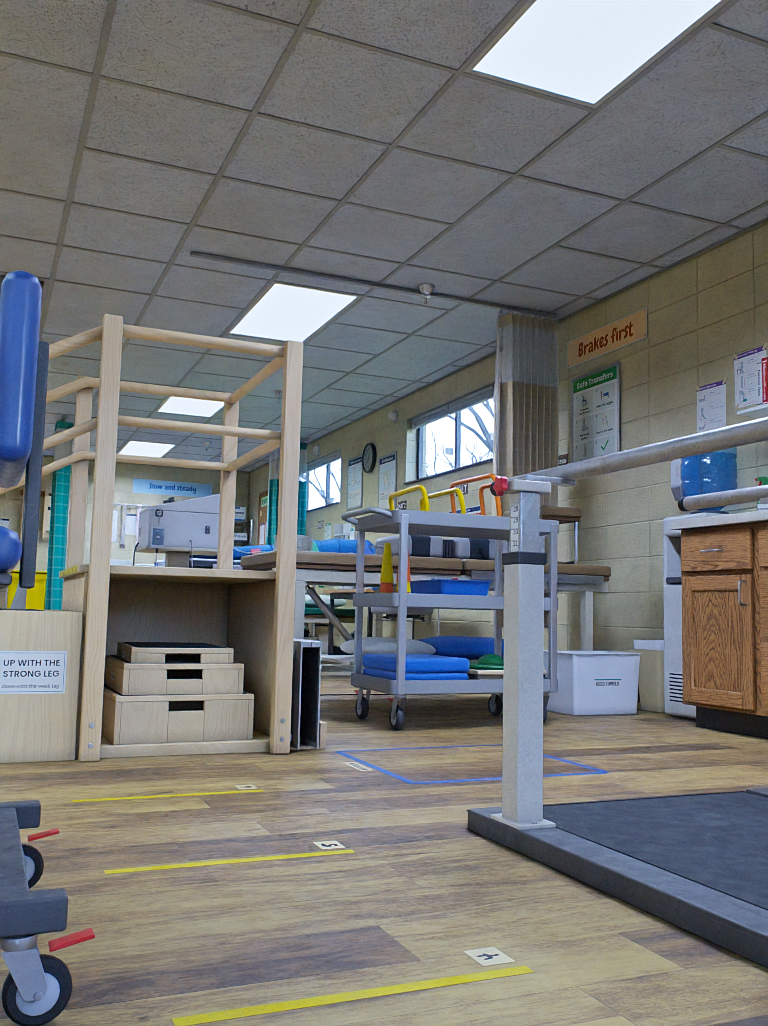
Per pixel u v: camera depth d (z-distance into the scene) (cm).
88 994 115.3
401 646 375.7
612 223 474.3
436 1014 111.8
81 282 578.9
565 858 173.5
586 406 596.9
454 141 395.5
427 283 566.3
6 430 120.4
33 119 385.4
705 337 501.4
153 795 237.7
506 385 596.7
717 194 439.3
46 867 170.5
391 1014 111.5
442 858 183.0
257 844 190.6
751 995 119.6
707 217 464.7
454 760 305.3
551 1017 111.7
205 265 545.0
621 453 187.8
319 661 318.9
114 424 297.6
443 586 394.9
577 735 376.5
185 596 387.5
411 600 380.0
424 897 157.7
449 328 654.9
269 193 448.9
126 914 145.5
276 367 342.5
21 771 267.4
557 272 543.6
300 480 1075.1
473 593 400.3
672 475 503.9
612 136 388.4
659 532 525.9
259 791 245.7
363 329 662.1
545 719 404.3
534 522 200.8
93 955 128.2
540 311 614.2
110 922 141.7
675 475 501.7
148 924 141.2
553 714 454.5
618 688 459.6
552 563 407.6
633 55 332.0
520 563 197.4
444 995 117.4
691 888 150.8
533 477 202.6
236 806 226.7
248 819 213.0
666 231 482.5
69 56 340.3
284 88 358.3
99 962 125.7
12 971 104.6
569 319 622.4
